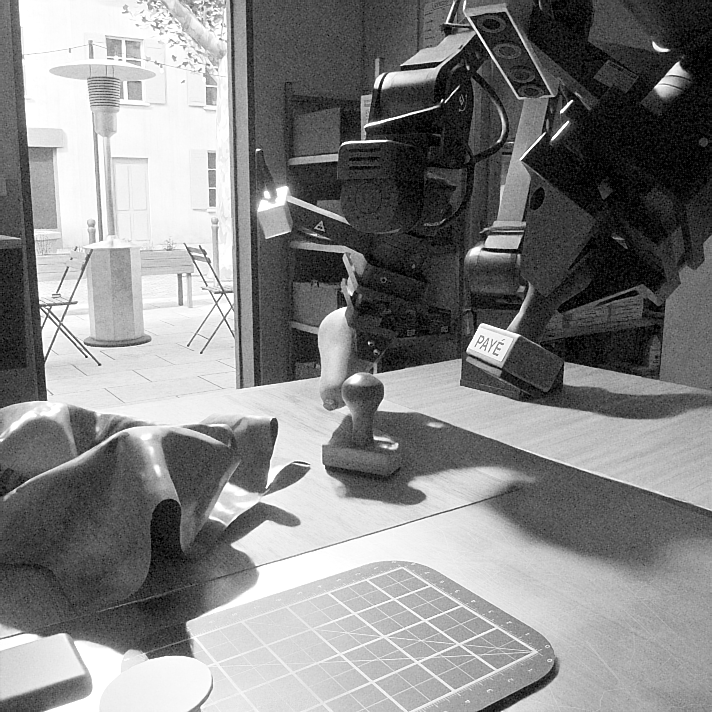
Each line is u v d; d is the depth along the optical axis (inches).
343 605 15.18
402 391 36.41
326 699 12.25
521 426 30.70
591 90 14.35
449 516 19.82
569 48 14.75
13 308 103.20
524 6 14.94
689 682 12.76
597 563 17.16
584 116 12.47
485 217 116.51
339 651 13.60
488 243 34.51
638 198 13.59
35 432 17.37
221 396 31.97
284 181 130.85
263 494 21.08
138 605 15.33
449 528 19.09
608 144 12.21
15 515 15.80
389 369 129.29
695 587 16.01
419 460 24.06
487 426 30.71
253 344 132.87
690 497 23.17
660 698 12.36
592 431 30.01
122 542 16.10
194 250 222.32
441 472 22.98
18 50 103.84
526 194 35.18
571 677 12.97
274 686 12.58
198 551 17.52
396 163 23.45
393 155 23.35
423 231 26.45
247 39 122.58
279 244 132.40
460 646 13.75
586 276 13.93
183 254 308.13
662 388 37.01
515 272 33.54
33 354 112.14
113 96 221.68
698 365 84.11
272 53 125.48
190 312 302.96
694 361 84.59
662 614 14.96
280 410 29.84
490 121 113.49
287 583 16.29
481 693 12.39
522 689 12.53
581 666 13.28
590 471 25.61
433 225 26.60
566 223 12.82
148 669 11.18
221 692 12.41
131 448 15.78
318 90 131.52
